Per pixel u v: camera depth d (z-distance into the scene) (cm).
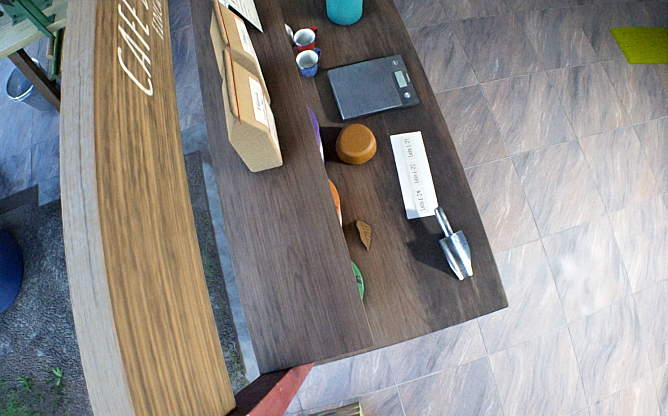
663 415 157.7
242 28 48.9
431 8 212.1
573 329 170.6
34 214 186.8
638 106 196.9
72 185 19.9
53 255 183.5
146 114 29.5
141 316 21.2
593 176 187.5
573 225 182.0
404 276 89.6
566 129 193.6
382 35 104.3
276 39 62.9
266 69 61.5
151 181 27.8
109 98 23.4
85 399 166.6
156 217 27.2
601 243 179.5
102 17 23.7
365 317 52.7
